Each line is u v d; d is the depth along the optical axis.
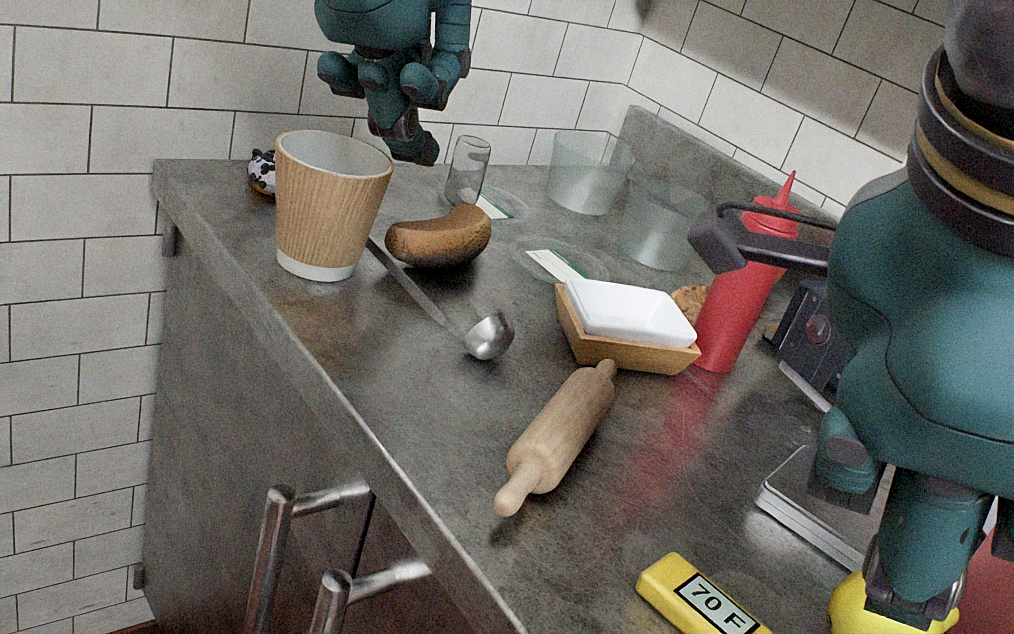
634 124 1.301
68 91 0.866
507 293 0.869
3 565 1.124
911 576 0.356
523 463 0.591
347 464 0.701
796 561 0.630
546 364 0.770
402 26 0.654
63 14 0.824
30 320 0.971
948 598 0.359
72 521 1.157
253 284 0.747
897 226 0.303
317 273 0.775
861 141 1.062
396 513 0.598
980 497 0.322
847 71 1.066
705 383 0.825
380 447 0.608
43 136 0.874
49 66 0.841
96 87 0.881
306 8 0.973
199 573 1.011
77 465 1.114
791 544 0.646
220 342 0.884
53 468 1.094
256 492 0.853
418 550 0.581
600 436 0.695
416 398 0.669
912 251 0.298
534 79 1.233
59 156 0.895
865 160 1.061
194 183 0.880
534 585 0.535
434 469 0.602
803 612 0.585
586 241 1.052
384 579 0.653
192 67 0.931
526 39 1.186
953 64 0.246
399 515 0.595
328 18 0.657
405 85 0.681
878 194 0.316
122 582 1.273
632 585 0.560
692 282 1.035
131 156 0.942
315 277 0.777
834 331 0.795
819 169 1.109
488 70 1.174
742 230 0.371
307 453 0.756
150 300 1.052
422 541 0.576
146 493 1.210
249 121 1.005
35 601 1.189
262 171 0.889
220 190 0.884
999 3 0.226
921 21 0.990
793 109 1.128
